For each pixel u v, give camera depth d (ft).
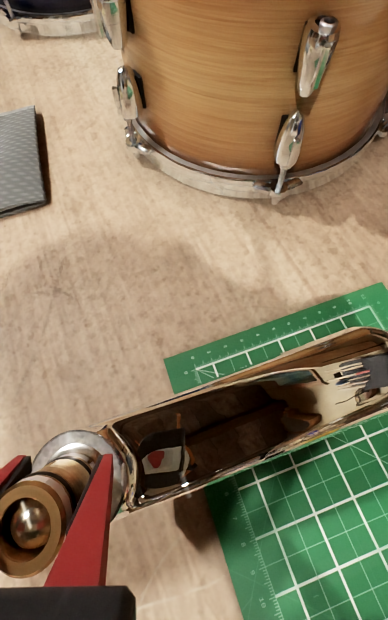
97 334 0.860
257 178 0.960
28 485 0.309
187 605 0.618
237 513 0.666
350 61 0.704
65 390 0.800
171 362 0.807
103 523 0.282
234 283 0.907
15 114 1.203
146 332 0.856
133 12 0.747
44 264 0.961
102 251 0.971
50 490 0.308
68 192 1.078
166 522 0.674
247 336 0.827
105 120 1.225
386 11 0.637
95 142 1.176
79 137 1.191
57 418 0.773
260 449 0.429
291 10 0.604
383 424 0.725
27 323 0.882
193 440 0.432
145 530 0.670
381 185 1.034
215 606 0.615
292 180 0.947
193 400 0.448
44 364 0.831
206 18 0.648
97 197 1.063
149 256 0.957
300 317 0.843
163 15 0.689
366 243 0.944
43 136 1.202
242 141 0.873
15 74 1.379
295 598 0.606
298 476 0.689
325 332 0.823
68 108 1.266
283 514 0.662
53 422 0.769
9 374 0.823
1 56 1.442
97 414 0.773
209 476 0.422
